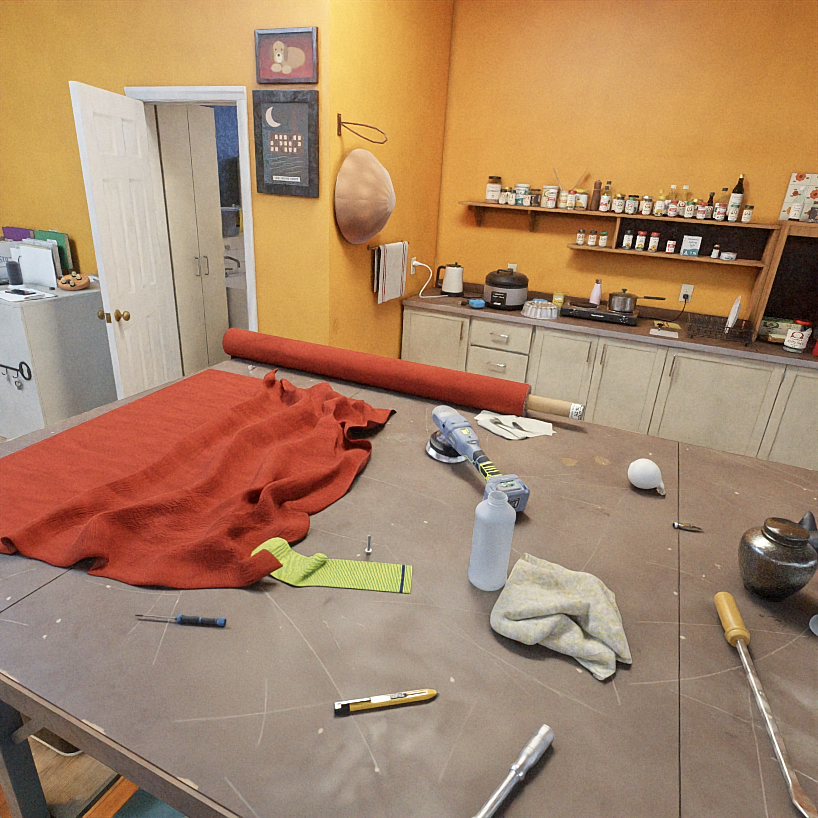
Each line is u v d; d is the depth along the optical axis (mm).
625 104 3479
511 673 1007
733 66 3200
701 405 3313
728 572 1316
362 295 3372
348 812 771
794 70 3096
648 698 974
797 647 1107
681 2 3204
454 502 1533
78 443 1719
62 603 1101
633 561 1334
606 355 3449
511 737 890
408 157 3552
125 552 1251
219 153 4306
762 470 1826
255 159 2920
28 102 3488
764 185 3320
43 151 3573
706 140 3366
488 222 4068
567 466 1771
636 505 1574
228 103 2946
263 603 1133
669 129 3426
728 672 1038
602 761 861
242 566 1185
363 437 1881
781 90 3147
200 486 1454
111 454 1666
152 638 1033
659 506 1577
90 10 3071
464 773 831
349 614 1119
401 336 4039
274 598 1148
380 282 3407
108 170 2788
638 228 3667
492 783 820
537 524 1457
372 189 2880
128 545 1273
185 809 836
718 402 3269
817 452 3138
